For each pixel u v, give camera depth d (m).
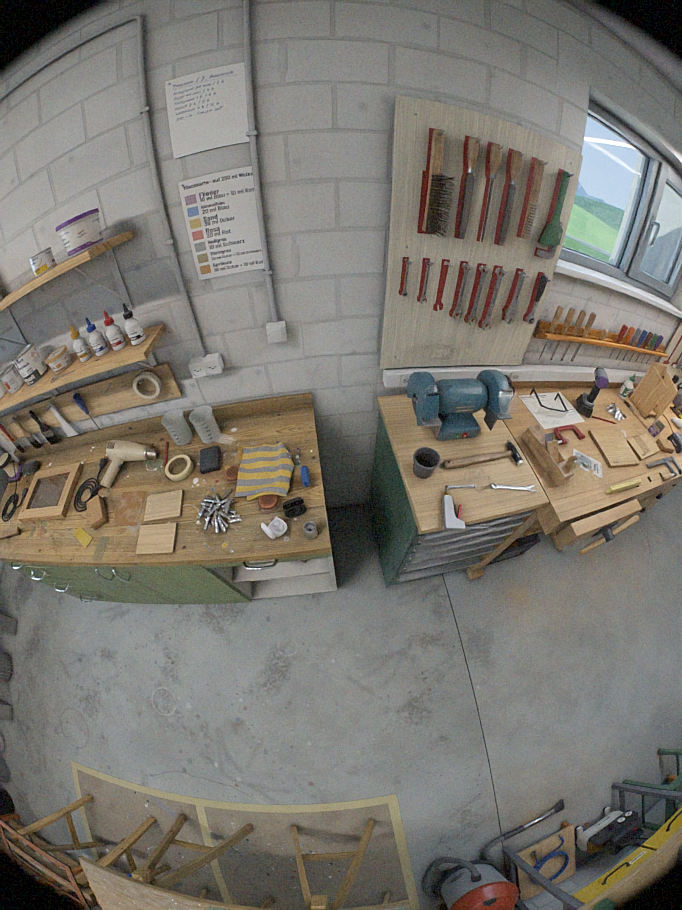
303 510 0.854
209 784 0.806
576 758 0.775
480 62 0.237
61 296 0.573
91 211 0.357
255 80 0.285
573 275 0.752
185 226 0.564
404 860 0.541
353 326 0.920
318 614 1.441
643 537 1.582
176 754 0.886
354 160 0.506
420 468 0.871
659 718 0.731
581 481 0.893
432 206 0.540
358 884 0.434
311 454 1.000
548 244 0.645
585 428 1.066
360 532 1.740
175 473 0.951
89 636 1.215
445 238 0.675
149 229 0.536
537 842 0.460
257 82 0.291
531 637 1.291
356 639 1.358
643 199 0.524
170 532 0.799
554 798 0.643
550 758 0.822
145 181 0.426
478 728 1.018
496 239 0.673
